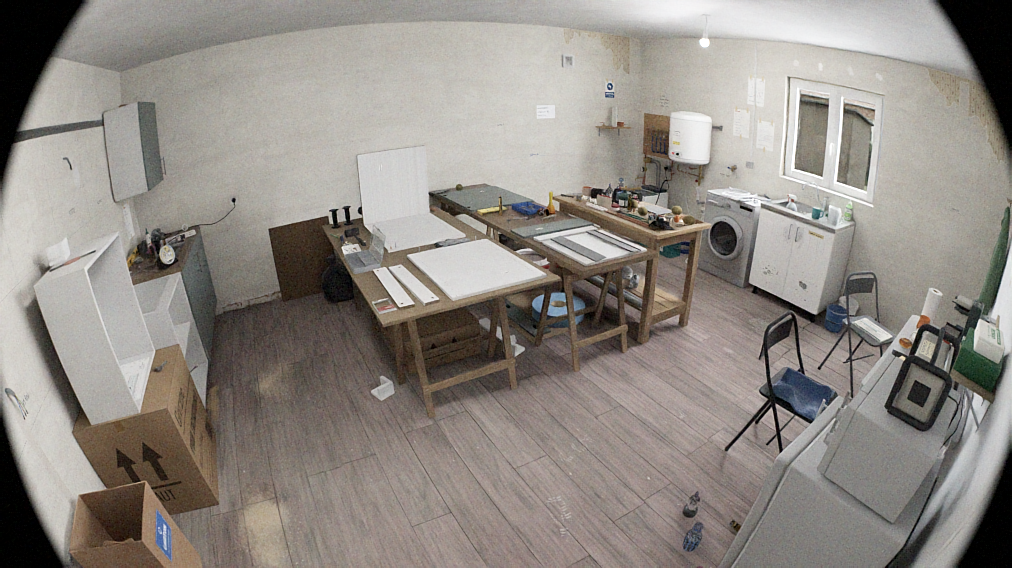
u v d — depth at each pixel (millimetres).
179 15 1694
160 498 1702
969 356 945
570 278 2906
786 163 3977
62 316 1225
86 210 1967
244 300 3964
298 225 3993
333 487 2124
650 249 2917
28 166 1180
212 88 3077
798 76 3437
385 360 3208
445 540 1869
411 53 3881
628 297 3494
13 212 1059
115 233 1668
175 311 2571
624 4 2946
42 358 1230
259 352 3271
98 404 1421
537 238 3064
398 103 4032
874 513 885
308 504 2002
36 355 1178
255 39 3097
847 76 2970
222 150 3353
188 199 3336
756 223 3902
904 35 1685
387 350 3328
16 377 971
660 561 1710
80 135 1827
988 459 595
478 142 4605
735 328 3508
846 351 3082
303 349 3326
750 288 4195
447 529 1928
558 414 2676
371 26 3580
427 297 2330
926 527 897
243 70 3163
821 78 3223
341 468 2252
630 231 3204
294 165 3767
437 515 2003
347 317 3791
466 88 4300
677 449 2351
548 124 4922
